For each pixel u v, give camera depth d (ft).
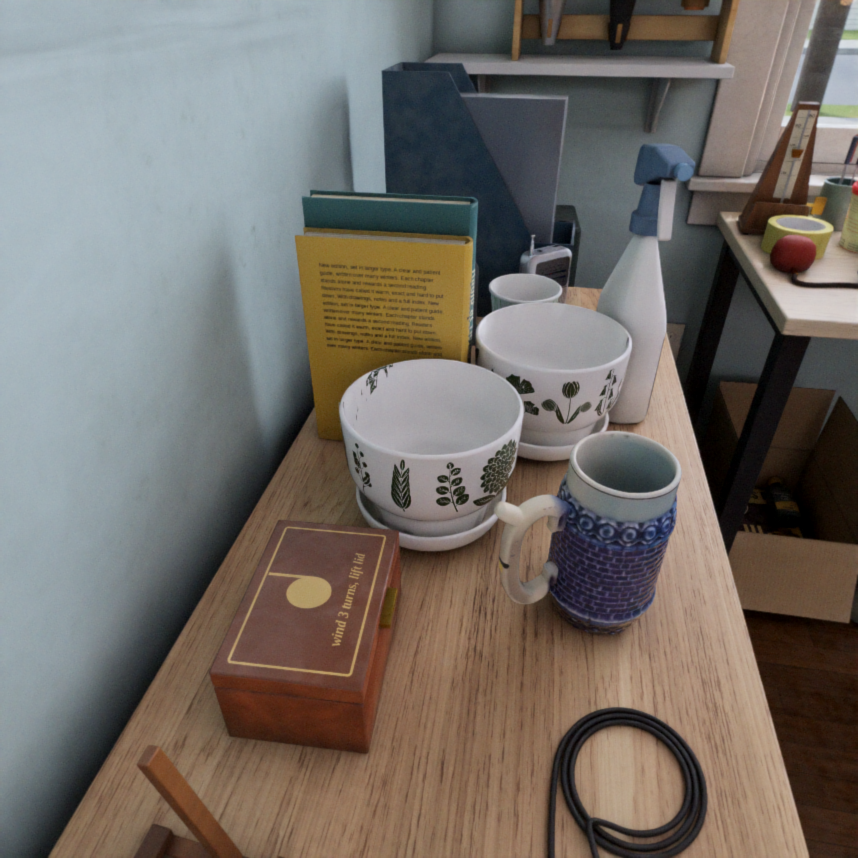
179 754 1.305
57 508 1.234
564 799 1.232
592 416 1.930
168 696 1.411
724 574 1.693
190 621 1.575
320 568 1.422
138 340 1.433
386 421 1.917
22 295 1.097
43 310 1.147
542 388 1.844
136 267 1.399
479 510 1.724
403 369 1.862
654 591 1.528
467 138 2.554
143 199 1.399
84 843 1.172
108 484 1.380
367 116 3.008
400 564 1.725
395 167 2.677
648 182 1.932
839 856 3.394
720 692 1.414
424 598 1.631
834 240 4.012
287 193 2.173
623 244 4.907
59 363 1.200
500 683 1.434
